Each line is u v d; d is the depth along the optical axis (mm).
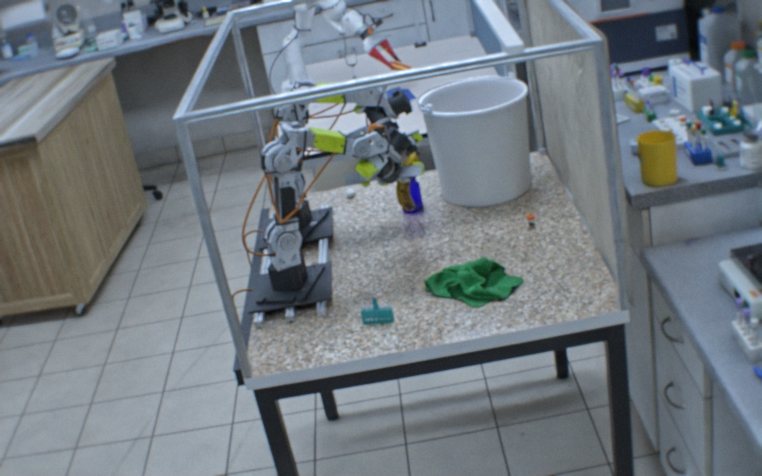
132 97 6201
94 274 4673
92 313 4627
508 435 3235
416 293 2479
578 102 2422
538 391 3424
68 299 4539
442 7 5450
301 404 3628
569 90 2528
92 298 4777
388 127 2735
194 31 5423
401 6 5439
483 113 2727
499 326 2265
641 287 2678
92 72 5005
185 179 6068
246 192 5664
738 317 2041
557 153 2987
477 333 2256
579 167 2612
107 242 4896
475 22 4864
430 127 2839
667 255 2452
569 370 3500
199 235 5229
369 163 2516
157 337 4294
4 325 4689
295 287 2533
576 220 2678
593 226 2529
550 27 2610
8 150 4239
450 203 2932
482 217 2805
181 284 4731
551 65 2745
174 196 5834
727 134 2734
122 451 3549
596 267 2424
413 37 5514
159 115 6258
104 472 3446
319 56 5536
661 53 3311
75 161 4621
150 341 4273
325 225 2888
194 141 6339
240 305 4423
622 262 2173
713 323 2137
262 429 3527
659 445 2819
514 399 3409
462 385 3548
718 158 2522
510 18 4351
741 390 1902
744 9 3089
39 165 4263
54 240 4416
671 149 2467
